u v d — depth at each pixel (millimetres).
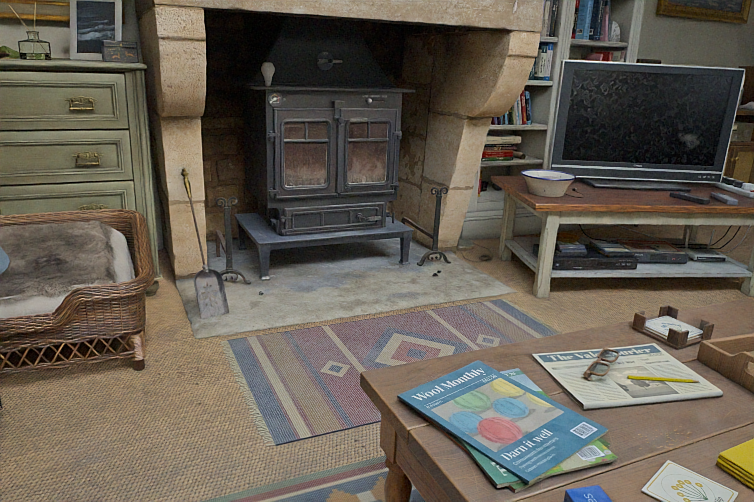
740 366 1133
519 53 2595
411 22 2360
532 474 839
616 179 3117
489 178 3962
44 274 1908
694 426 999
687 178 3048
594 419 1009
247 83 2690
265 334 2262
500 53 2622
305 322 2382
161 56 2039
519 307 2631
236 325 2296
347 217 2910
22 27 2657
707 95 2923
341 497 1435
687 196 2767
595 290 2873
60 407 1751
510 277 3001
